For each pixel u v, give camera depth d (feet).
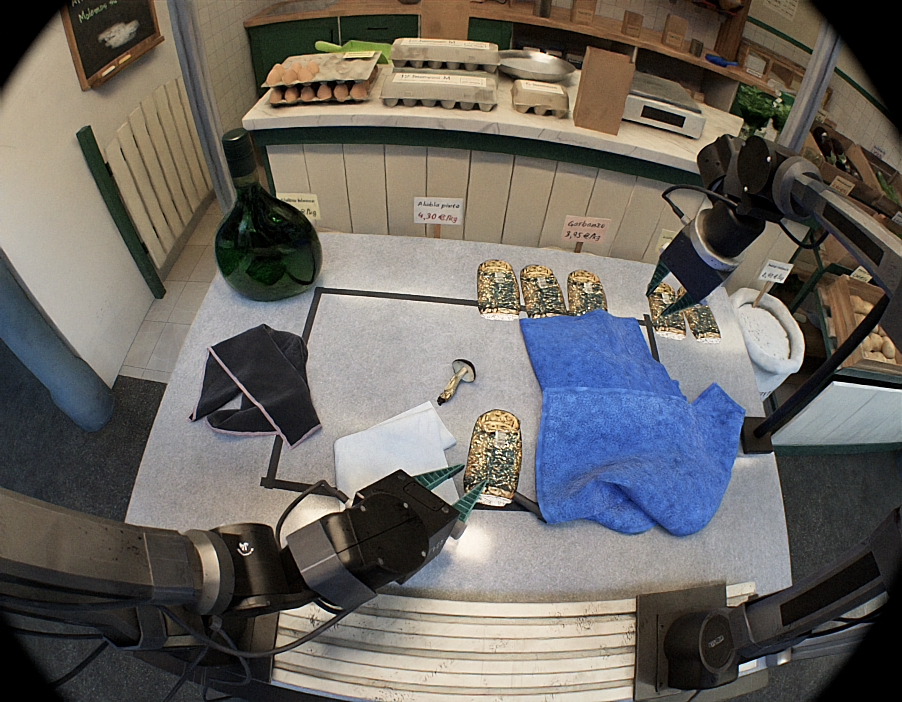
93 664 3.142
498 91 3.827
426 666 1.254
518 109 3.533
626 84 3.041
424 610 1.369
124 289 5.380
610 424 1.808
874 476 4.657
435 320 2.223
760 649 0.747
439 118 3.462
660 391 1.930
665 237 3.865
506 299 2.302
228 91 7.066
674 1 6.231
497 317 2.235
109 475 4.561
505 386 2.028
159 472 1.710
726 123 4.107
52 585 0.432
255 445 1.821
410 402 1.969
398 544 0.911
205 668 1.269
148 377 5.405
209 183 6.844
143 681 3.195
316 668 1.225
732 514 1.670
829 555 4.063
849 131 5.914
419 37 7.137
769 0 5.718
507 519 1.690
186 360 2.045
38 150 3.111
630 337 2.182
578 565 1.581
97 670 3.112
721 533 1.623
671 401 1.882
